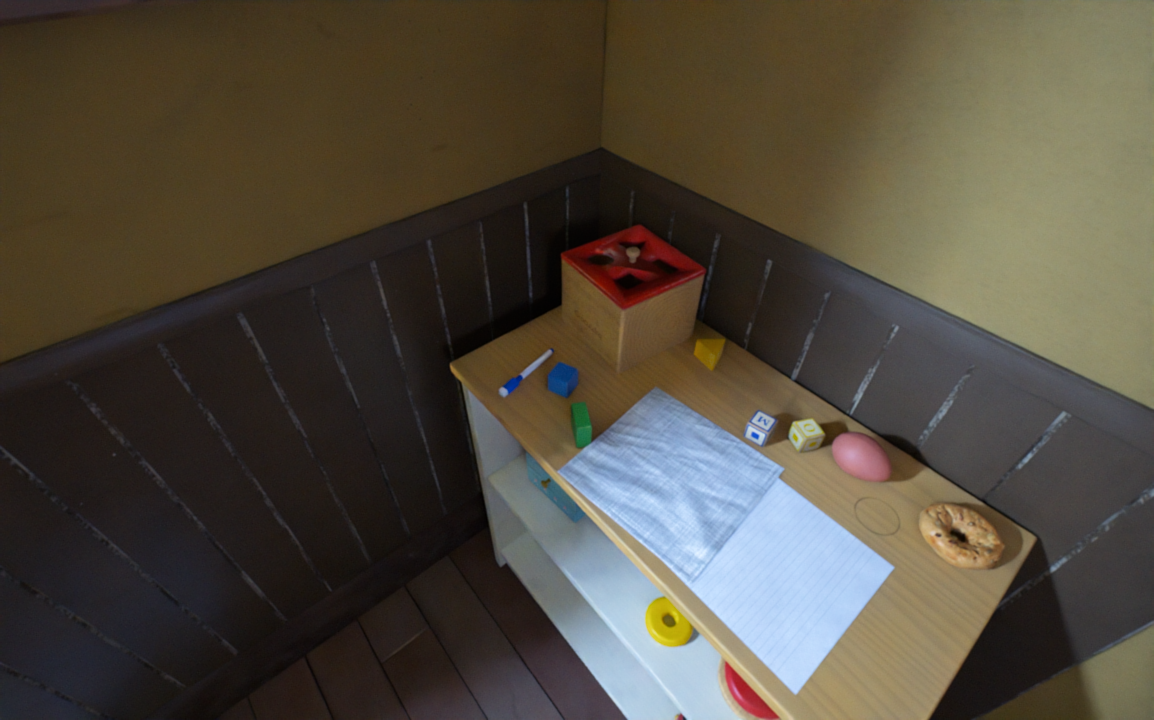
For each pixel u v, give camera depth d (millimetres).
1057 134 528
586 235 1125
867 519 715
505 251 1002
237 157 653
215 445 825
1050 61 510
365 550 1202
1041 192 557
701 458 781
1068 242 558
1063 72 506
